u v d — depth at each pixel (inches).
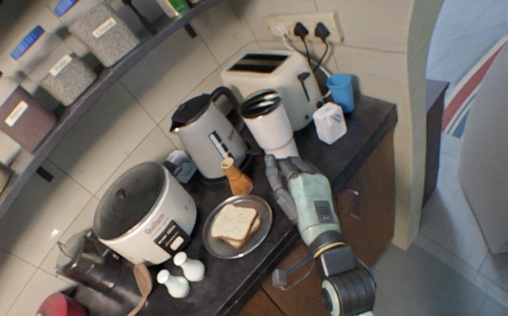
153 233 27.22
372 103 25.72
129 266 35.17
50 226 33.28
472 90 49.07
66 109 22.00
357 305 15.92
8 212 29.25
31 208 30.68
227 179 30.99
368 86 25.60
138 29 24.83
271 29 26.09
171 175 28.44
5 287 33.78
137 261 30.84
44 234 33.37
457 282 40.80
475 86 49.04
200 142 27.57
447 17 61.13
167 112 33.22
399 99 23.57
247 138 33.41
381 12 16.87
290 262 30.51
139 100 30.49
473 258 40.00
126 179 30.17
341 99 25.53
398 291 46.77
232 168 27.17
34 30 15.70
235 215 28.02
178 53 29.07
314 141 27.90
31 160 20.43
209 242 29.79
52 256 35.59
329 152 26.39
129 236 26.66
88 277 32.70
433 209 47.50
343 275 16.49
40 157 20.64
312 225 17.96
